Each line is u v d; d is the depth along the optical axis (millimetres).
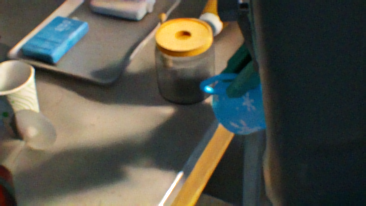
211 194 1831
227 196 1817
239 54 669
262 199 1792
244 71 661
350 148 166
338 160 165
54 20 1056
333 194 165
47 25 1044
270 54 190
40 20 1119
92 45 1021
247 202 1447
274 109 186
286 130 181
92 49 1011
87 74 950
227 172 1900
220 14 568
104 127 838
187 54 799
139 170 759
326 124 175
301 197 173
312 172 171
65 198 733
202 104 857
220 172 1904
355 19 177
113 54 990
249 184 1397
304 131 178
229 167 1918
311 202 171
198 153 793
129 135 818
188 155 772
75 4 1142
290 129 180
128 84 917
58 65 981
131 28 1055
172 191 731
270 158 187
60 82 942
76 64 978
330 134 174
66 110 880
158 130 820
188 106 856
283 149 181
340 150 167
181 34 846
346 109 173
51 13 1086
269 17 191
